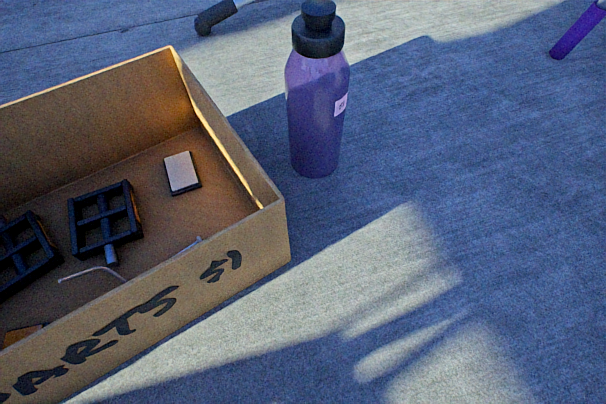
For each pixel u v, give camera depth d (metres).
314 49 0.313
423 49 0.644
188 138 0.521
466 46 0.647
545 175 0.478
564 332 0.364
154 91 0.447
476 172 0.483
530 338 0.362
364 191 0.469
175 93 0.467
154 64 0.420
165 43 0.673
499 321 0.372
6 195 0.437
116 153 0.485
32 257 0.417
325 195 0.467
